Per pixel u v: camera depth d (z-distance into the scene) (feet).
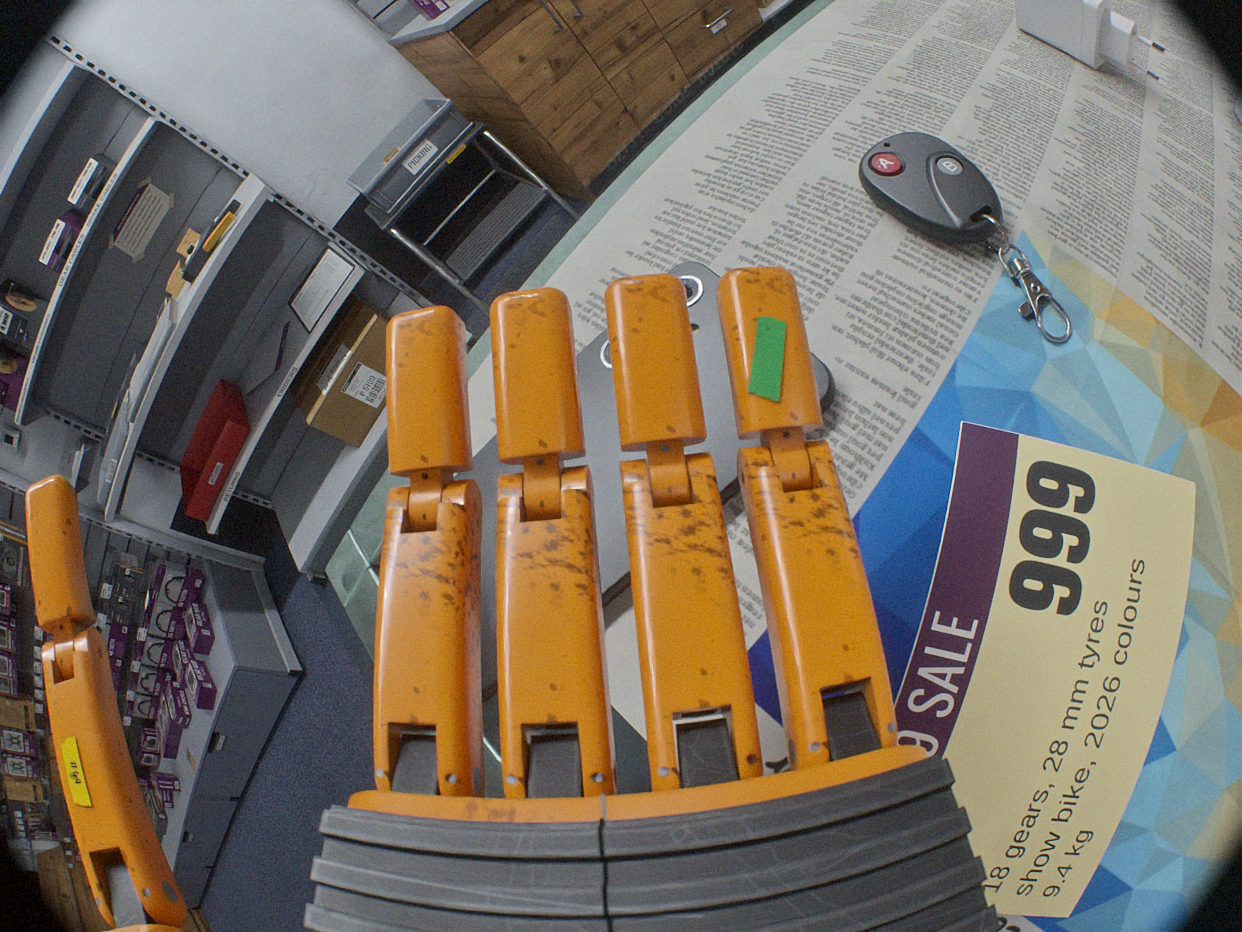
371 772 4.650
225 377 4.824
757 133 0.686
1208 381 0.311
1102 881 0.228
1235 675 0.219
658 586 0.253
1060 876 0.257
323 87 3.817
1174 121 0.344
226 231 3.198
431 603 0.255
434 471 0.296
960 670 0.395
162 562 4.666
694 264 0.620
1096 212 0.422
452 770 0.214
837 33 0.692
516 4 3.371
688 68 4.954
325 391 4.759
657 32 4.400
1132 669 0.300
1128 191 0.396
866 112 0.615
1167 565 0.306
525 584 0.258
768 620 0.268
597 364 0.636
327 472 5.502
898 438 0.492
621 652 0.553
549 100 4.285
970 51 0.561
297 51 3.319
